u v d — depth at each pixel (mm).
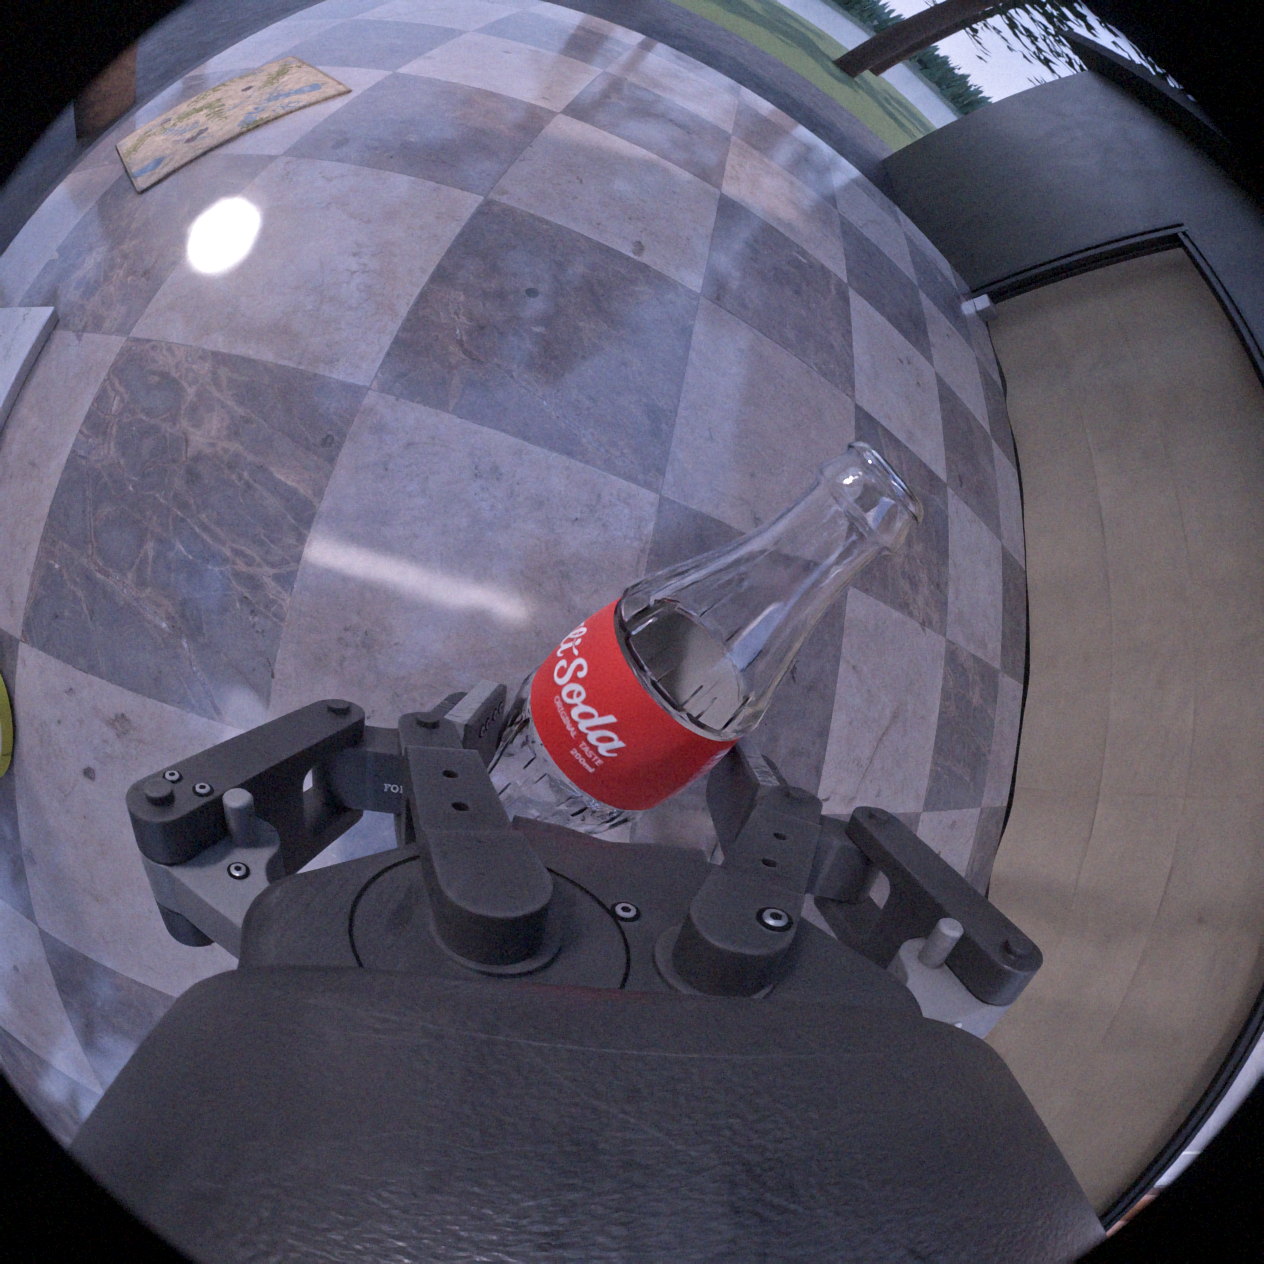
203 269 156
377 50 177
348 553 213
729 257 346
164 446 160
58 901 98
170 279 145
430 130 220
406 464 227
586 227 282
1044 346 606
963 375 571
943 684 452
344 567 211
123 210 100
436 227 230
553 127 271
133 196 101
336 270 202
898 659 408
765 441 342
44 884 93
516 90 253
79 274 95
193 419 168
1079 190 1193
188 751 166
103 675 142
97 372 127
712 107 377
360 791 90
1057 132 1110
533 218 262
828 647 361
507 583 250
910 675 418
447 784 68
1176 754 346
